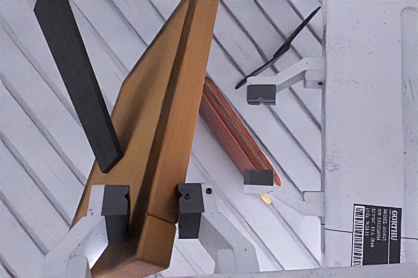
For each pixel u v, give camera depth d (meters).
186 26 0.226
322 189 0.234
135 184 0.177
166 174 0.159
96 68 0.611
